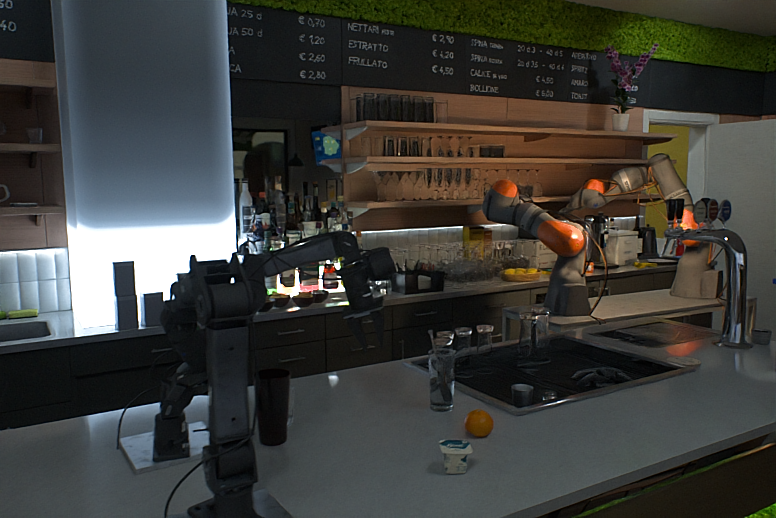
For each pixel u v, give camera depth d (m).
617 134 4.472
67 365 2.533
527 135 4.342
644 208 5.114
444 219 4.117
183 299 1.190
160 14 2.714
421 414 1.642
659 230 6.975
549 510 1.203
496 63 4.208
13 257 2.924
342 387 1.863
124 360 2.639
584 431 1.523
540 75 4.412
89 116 2.612
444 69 4.005
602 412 1.646
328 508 1.176
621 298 3.565
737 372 1.978
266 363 2.958
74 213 2.695
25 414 2.475
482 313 3.591
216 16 2.832
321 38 3.567
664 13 4.827
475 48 4.111
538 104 4.434
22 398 2.465
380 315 1.553
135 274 2.757
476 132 4.017
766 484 1.861
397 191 3.917
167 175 2.787
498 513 1.153
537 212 3.219
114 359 2.619
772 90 5.699
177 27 2.753
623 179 3.724
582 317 3.084
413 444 1.456
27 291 2.964
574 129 4.260
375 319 1.556
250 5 3.351
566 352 2.399
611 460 1.366
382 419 1.610
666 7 4.660
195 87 2.813
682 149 6.682
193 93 2.811
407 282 3.365
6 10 2.815
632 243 4.439
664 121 5.153
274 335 2.965
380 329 1.563
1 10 2.806
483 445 1.447
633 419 1.597
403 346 3.299
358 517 1.144
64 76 2.643
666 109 5.152
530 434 1.507
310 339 3.061
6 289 2.922
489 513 1.153
